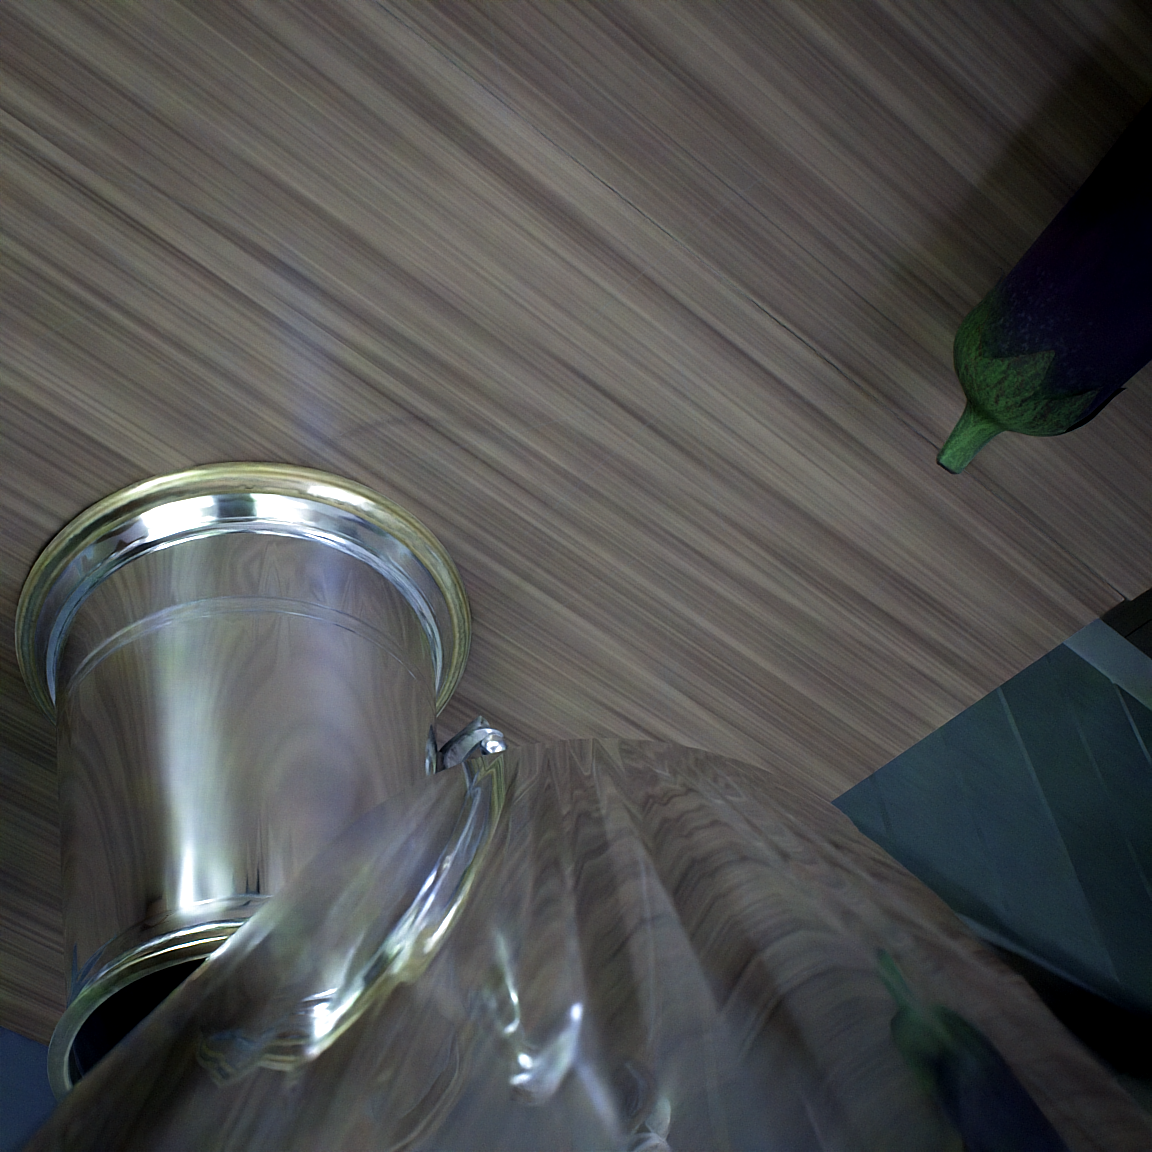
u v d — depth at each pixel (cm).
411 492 48.5
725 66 41.5
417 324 45.4
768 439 47.9
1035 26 41.2
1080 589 51.5
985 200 43.9
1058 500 49.6
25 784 54.6
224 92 41.4
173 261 44.0
